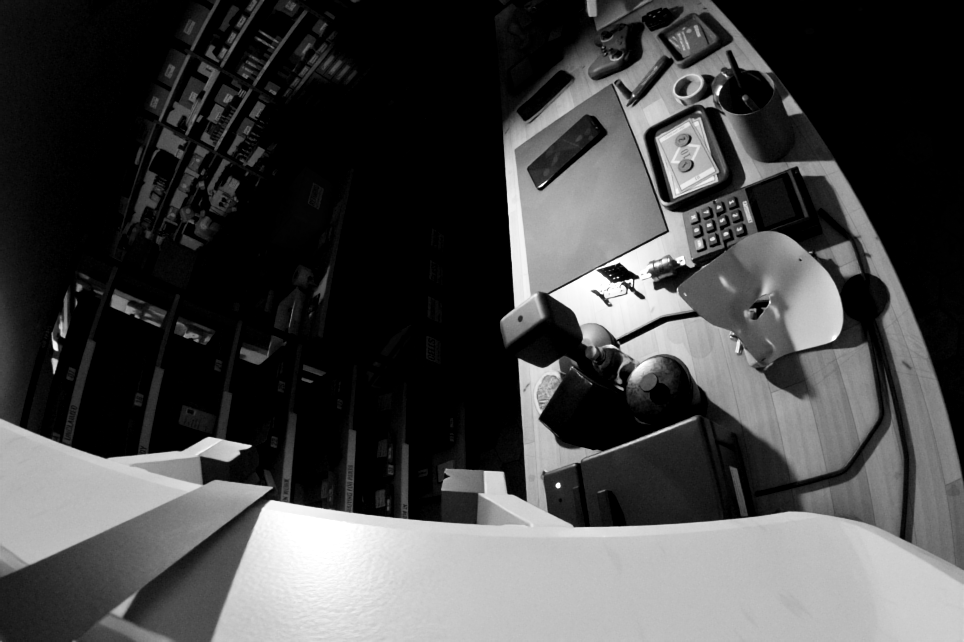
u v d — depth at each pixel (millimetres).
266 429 1463
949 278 974
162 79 2605
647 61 788
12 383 1965
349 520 63
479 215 2712
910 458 336
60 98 1294
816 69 1373
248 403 1633
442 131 3488
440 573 52
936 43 1069
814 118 1451
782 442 444
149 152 3423
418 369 1886
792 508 410
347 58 2800
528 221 854
